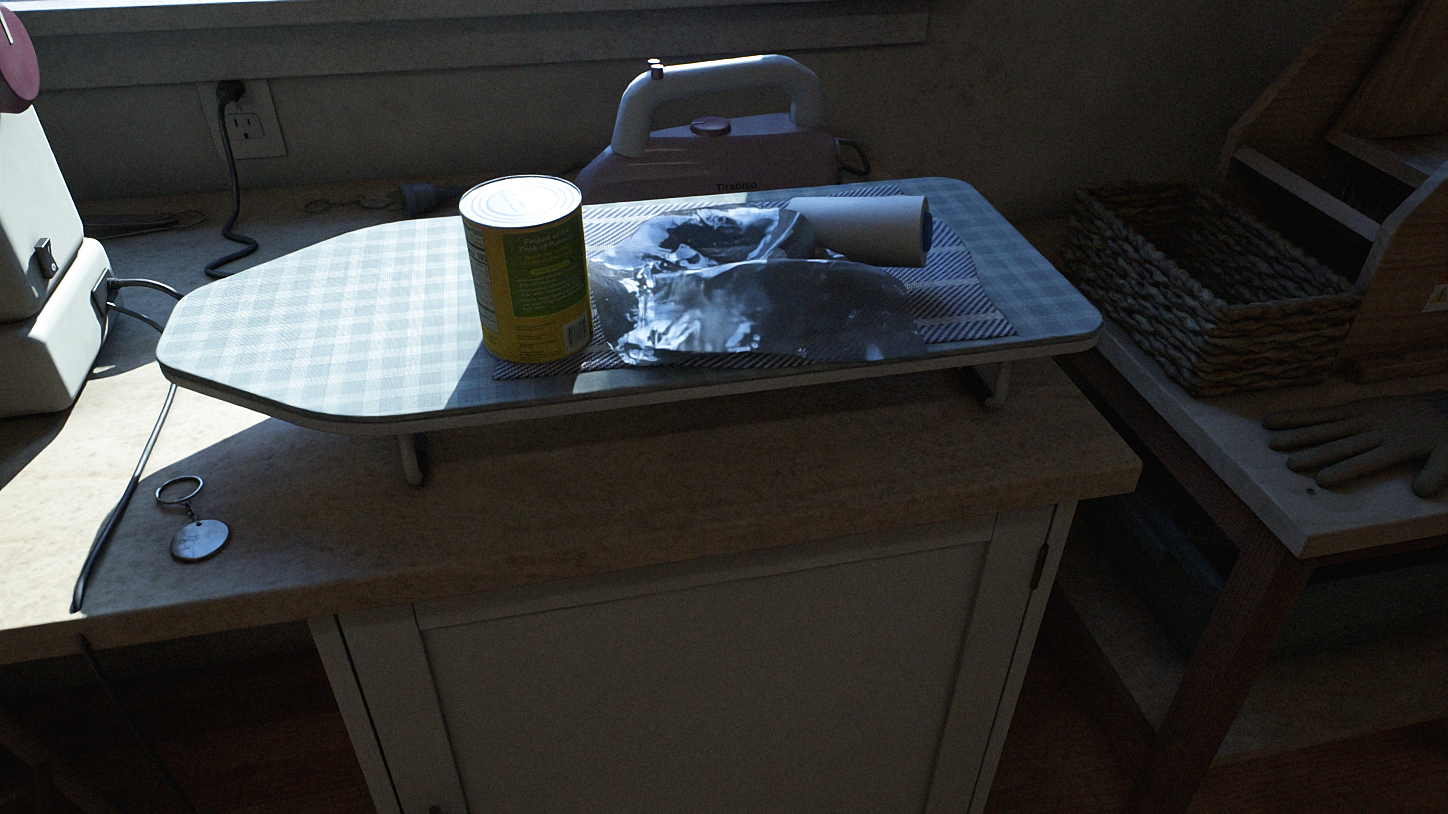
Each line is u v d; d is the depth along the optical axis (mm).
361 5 955
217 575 605
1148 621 1311
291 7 943
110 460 692
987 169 1274
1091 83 1234
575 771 848
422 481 678
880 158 1230
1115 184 1156
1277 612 949
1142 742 1168
